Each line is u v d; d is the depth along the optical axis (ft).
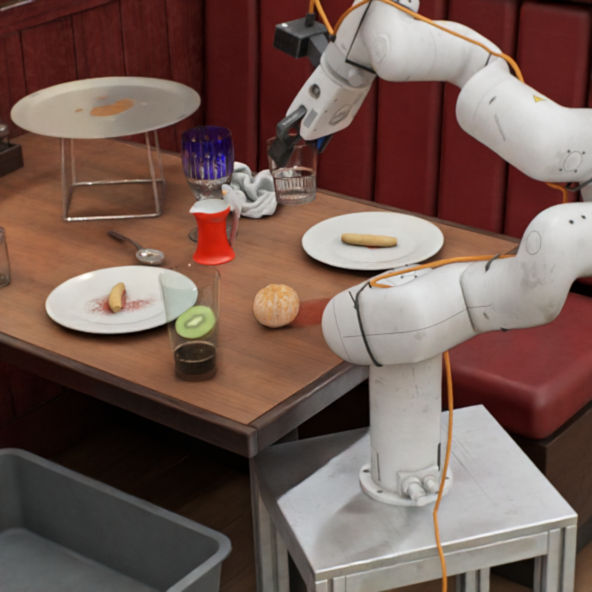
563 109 5.573
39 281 7.810
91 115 8.462
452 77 6.235
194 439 10.836
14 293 7.688
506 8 9.407
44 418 10.735
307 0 10.363
